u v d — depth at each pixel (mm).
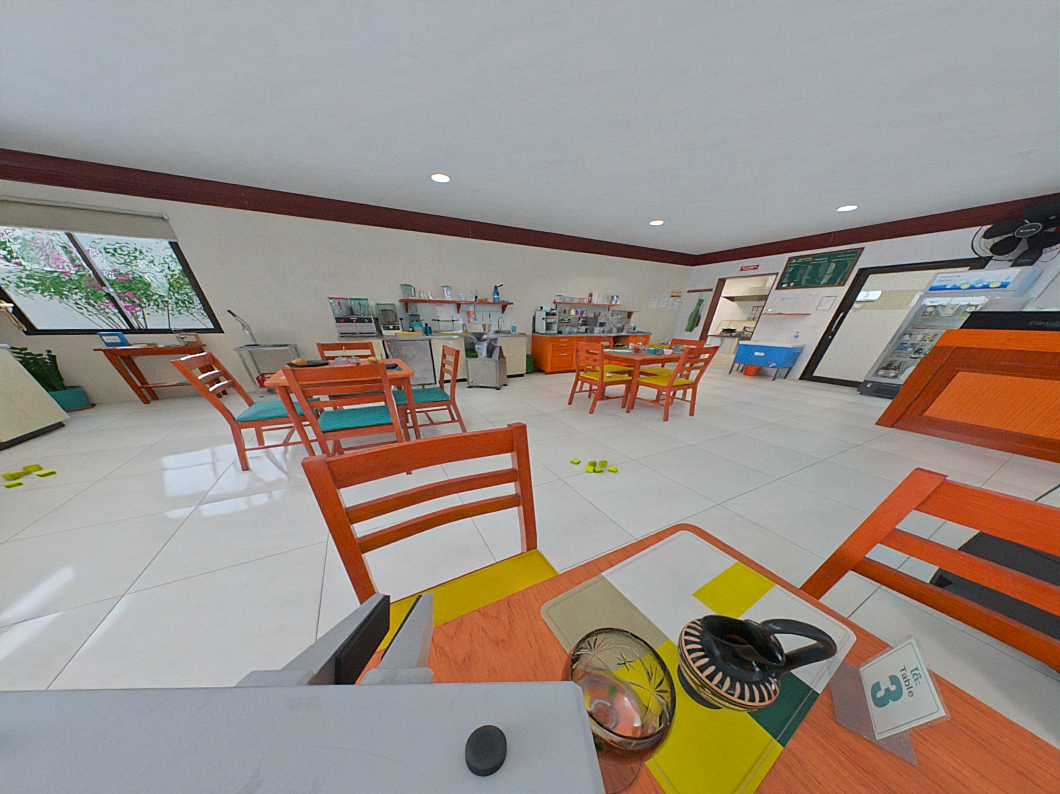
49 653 850
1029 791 230
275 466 1902
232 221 2955
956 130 1881
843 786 231
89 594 1028
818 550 1266
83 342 2912
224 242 3000
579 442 2323
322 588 1063
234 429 1711
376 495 1611
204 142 2120
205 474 1797
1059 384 2018
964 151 2112
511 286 4488
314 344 3750
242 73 1504
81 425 2539
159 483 1697
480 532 1346
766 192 2837
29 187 2395
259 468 1875
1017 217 2776
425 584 1083
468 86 1570
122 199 2614
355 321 3482
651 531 1366
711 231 4132
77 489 1631
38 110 1802
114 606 989
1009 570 423
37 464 1810
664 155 2213
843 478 1844
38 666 819
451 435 601
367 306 3694
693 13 1179
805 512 1514
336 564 1164
